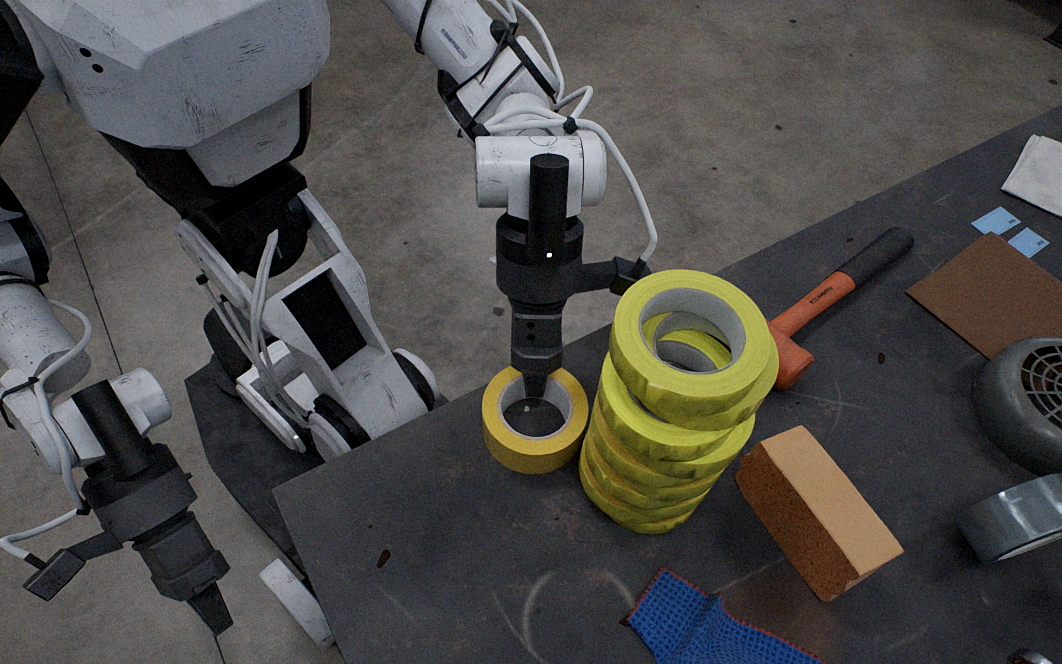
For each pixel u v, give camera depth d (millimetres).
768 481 731
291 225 985
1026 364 900
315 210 1017
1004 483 817
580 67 2613
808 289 961
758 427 838
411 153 2308
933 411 865
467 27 833
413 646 684
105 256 2001
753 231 2203
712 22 2824
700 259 2126
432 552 734
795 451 716
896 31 2866
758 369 522
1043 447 793
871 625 720
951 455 833
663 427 559
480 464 791
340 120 2375
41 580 674
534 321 723
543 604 712
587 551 744
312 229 1057
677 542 755
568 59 2636
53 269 1966
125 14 613
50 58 637
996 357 863
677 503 683
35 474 1641
